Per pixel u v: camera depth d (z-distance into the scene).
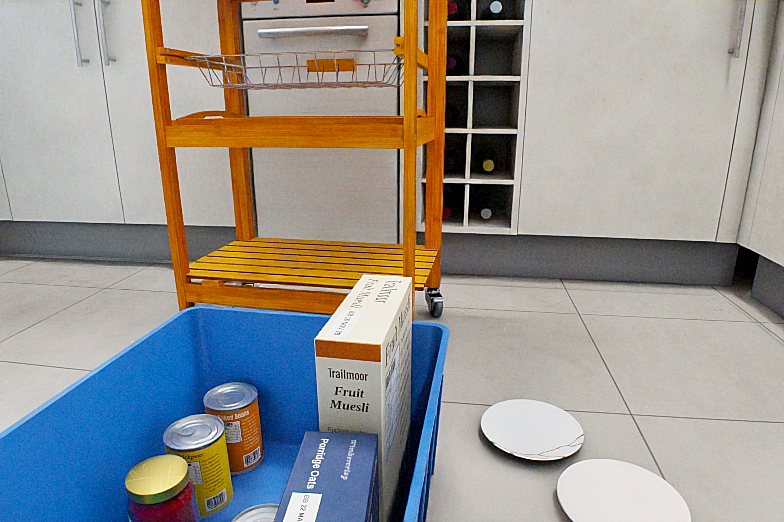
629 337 1.136
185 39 1.397
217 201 1.532
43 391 0.909
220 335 0.739
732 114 1.270
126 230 1.682
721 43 1.225
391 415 0.534
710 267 1.454
